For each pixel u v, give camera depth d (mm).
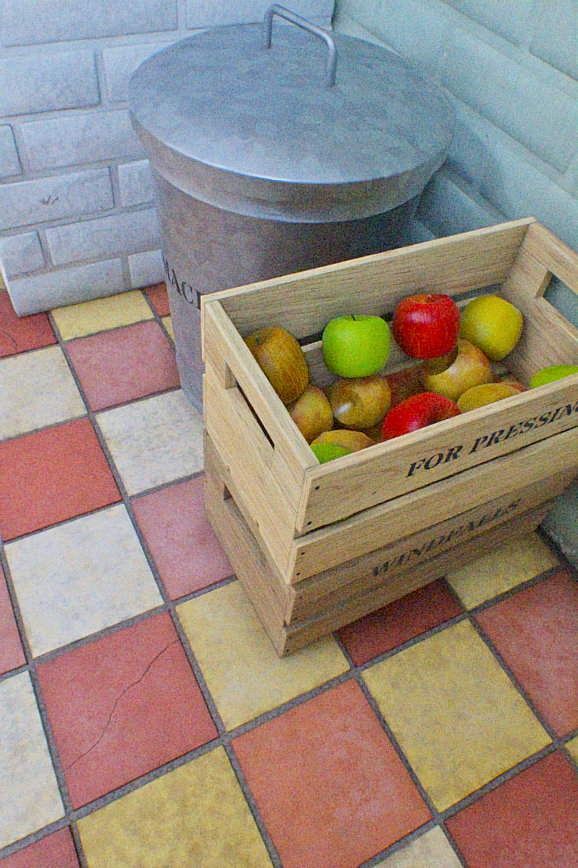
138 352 969
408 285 641
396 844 596
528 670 708
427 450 479
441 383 660
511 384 648
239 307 558
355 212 600
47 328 986
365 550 575
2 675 661
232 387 562
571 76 593
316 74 620
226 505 685
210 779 615
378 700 675
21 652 675
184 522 789
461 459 520
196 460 851
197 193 601
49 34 734
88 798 596
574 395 528
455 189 775
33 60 744
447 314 613
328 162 555
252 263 641
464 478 560
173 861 571
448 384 657
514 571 786
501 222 727
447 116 638
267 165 550
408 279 634
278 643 674
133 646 689
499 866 589
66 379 923
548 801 627
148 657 683
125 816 590
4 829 575
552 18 591
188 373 856
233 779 617
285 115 574
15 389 902
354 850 588
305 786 618
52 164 841
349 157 560
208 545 772
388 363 729
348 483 460
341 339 588
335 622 684
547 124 631
